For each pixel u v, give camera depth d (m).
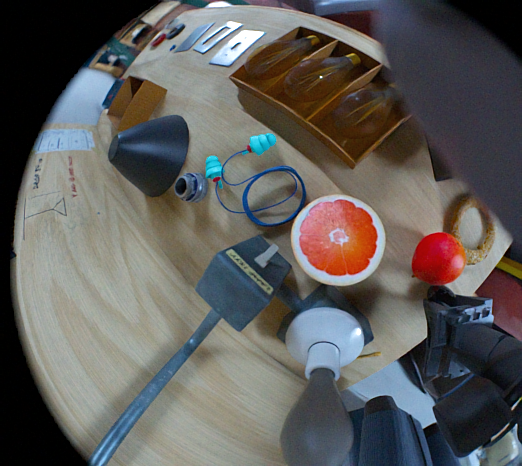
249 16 0.116
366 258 0.192
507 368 0.068
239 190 0.248
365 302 0.274
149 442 0.073
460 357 0.145
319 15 0.382
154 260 0.269
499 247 0.210
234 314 0.172
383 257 0.251
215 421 0.161
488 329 0.126
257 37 0.147
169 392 0.147
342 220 0.204
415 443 0.212
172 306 0.246
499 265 0.336
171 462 0.071
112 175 0.255
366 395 0.473
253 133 0.220
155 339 0.184
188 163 0.243
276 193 0.244
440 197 0.212
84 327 0.094
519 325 1.092
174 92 0.196
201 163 0.241
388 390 0.589
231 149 0.231
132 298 0.189
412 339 0.285
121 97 0.146
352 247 0.196
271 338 0.318
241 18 0.117
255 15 0.115
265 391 0.260
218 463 0.109
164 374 0.147
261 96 0.184
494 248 0.213
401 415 0.209
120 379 0.103
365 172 0.220
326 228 0.204
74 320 0.083
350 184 0.228
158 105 0.206
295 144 0.220
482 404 0.062
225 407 0.189
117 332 0.138
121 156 0.143
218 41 0.147
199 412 0.156
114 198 0.240
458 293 0.248
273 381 0.290
